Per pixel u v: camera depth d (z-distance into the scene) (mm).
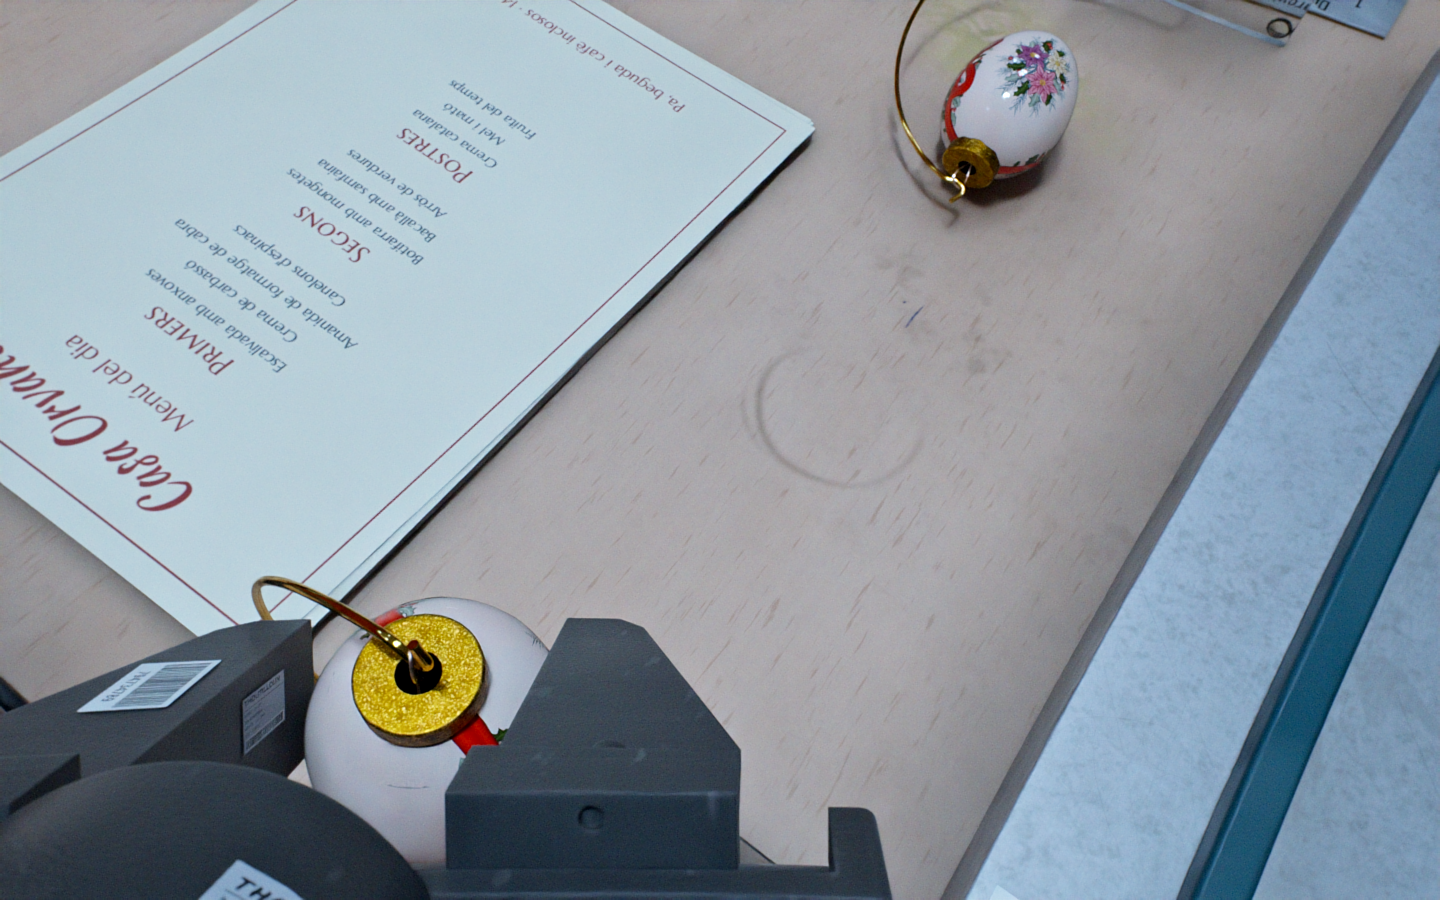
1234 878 284
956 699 369
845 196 475
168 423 394
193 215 439
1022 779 311
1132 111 507
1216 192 486
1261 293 460
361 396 404
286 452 391
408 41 492
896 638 378
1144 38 530
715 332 436
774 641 375
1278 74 522
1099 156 493
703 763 145
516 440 407
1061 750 309
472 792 139
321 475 388
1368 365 379
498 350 417
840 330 440
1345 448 362
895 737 362
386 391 406
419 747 199
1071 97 457
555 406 415
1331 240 413
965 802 353
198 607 363
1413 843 304
